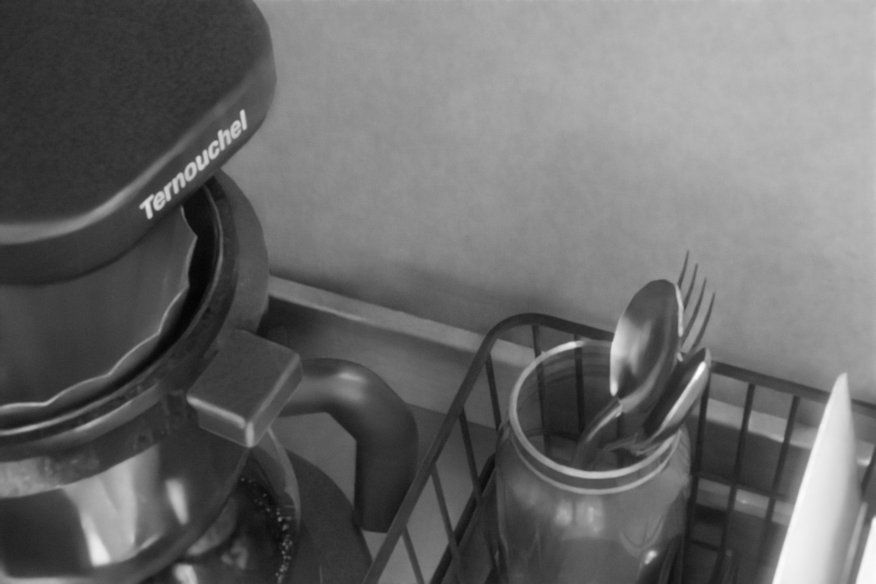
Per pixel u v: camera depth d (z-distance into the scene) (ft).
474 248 2.668
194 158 1.615
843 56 2.140
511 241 2.624
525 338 2.766
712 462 2.609
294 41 2.514
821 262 2.396
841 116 2.207
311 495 2.452
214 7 1.720
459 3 2.338
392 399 2.104
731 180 2.360
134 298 1.771
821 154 2.263
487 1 2.315
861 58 2.131
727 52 2.211
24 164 1.566
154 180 1.572
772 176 2.325
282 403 1.538
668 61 2.261
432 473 2.257
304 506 2.439
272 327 2.824
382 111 2.542
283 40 2.522
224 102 1.630
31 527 1.498
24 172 1.558
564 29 2.295
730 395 2.662
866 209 2.296
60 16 1.724
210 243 1.639
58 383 1.844
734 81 2.239
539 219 2.566
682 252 2.493
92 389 1.510
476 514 2.410
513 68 2.380
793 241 2.390
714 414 2.548
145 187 1.564
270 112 2.641
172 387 1.515
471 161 2.540
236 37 1.683
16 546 1.523
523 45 2.344
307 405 2.069
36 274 1.546
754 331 2.544
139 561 1.621
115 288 1.777
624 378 2.143
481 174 2.550
